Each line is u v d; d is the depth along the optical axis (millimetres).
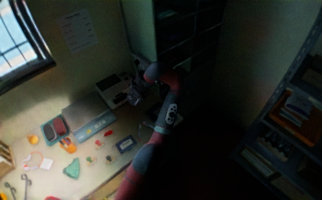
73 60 1112
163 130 811
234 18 1377
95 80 1337
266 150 1379
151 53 1144
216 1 1270
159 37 1267
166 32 1231
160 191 1610
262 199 1515
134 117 1218
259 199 1518
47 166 961
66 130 1137
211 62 1707
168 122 818
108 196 1337
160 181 1674
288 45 1151
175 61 1373
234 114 2032
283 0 1011
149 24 976
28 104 1050
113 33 1204
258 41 1323
